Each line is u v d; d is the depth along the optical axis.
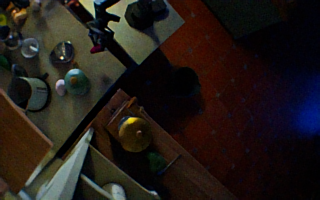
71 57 0.844
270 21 1.480
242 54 2.230
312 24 2.864
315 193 2.820
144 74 1.883
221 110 2.147
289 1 1.235
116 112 0.919
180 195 1.043
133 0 1.108
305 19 2.772
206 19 2.070
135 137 0.642
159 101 1.933
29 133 0.415
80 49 0.872
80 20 1.560
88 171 0.612
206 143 2.103
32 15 0.789
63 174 0.368
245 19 1.725
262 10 1.461
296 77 2.618
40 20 0.804
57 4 0.824
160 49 1.921
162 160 0.874
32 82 0.656
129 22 1.098
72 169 0.336
